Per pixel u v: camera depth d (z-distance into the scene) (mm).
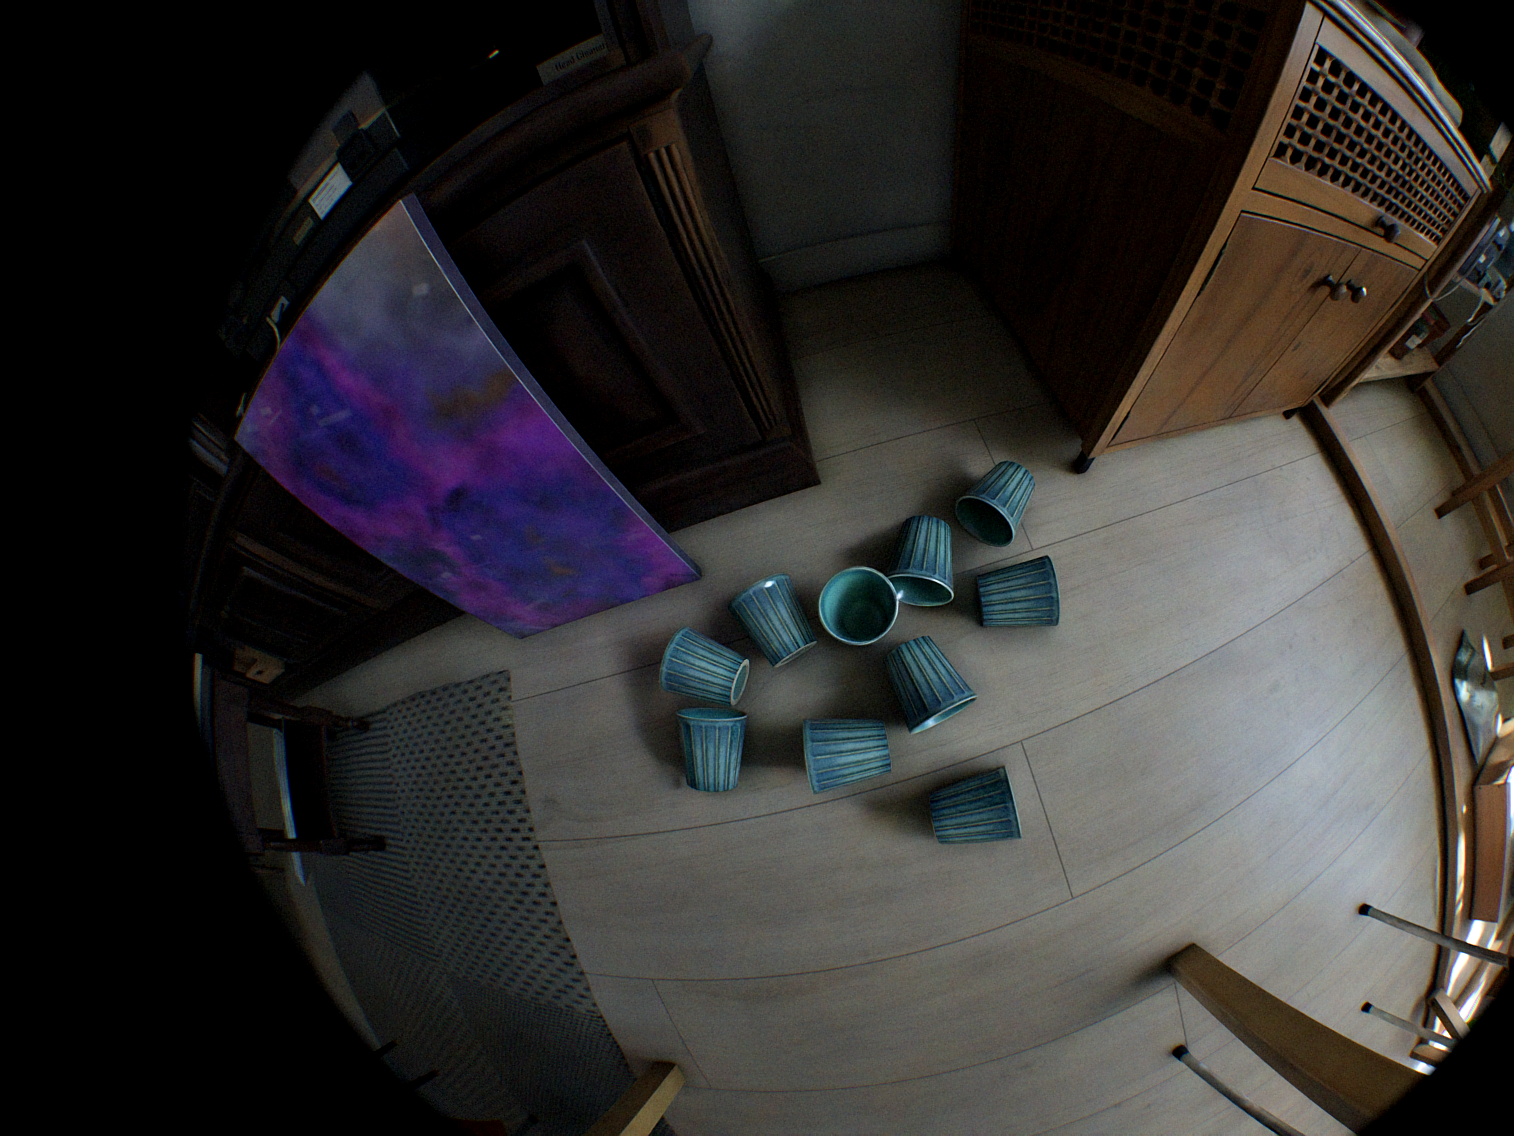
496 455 311
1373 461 711
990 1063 361
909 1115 317
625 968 403
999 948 440
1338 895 397
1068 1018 387
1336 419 750
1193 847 475
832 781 464
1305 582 610
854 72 451
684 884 468
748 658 587
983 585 552
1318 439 724
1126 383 475
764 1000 405
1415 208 194
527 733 533
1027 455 695
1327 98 115
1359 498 654
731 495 623
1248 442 713
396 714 511
